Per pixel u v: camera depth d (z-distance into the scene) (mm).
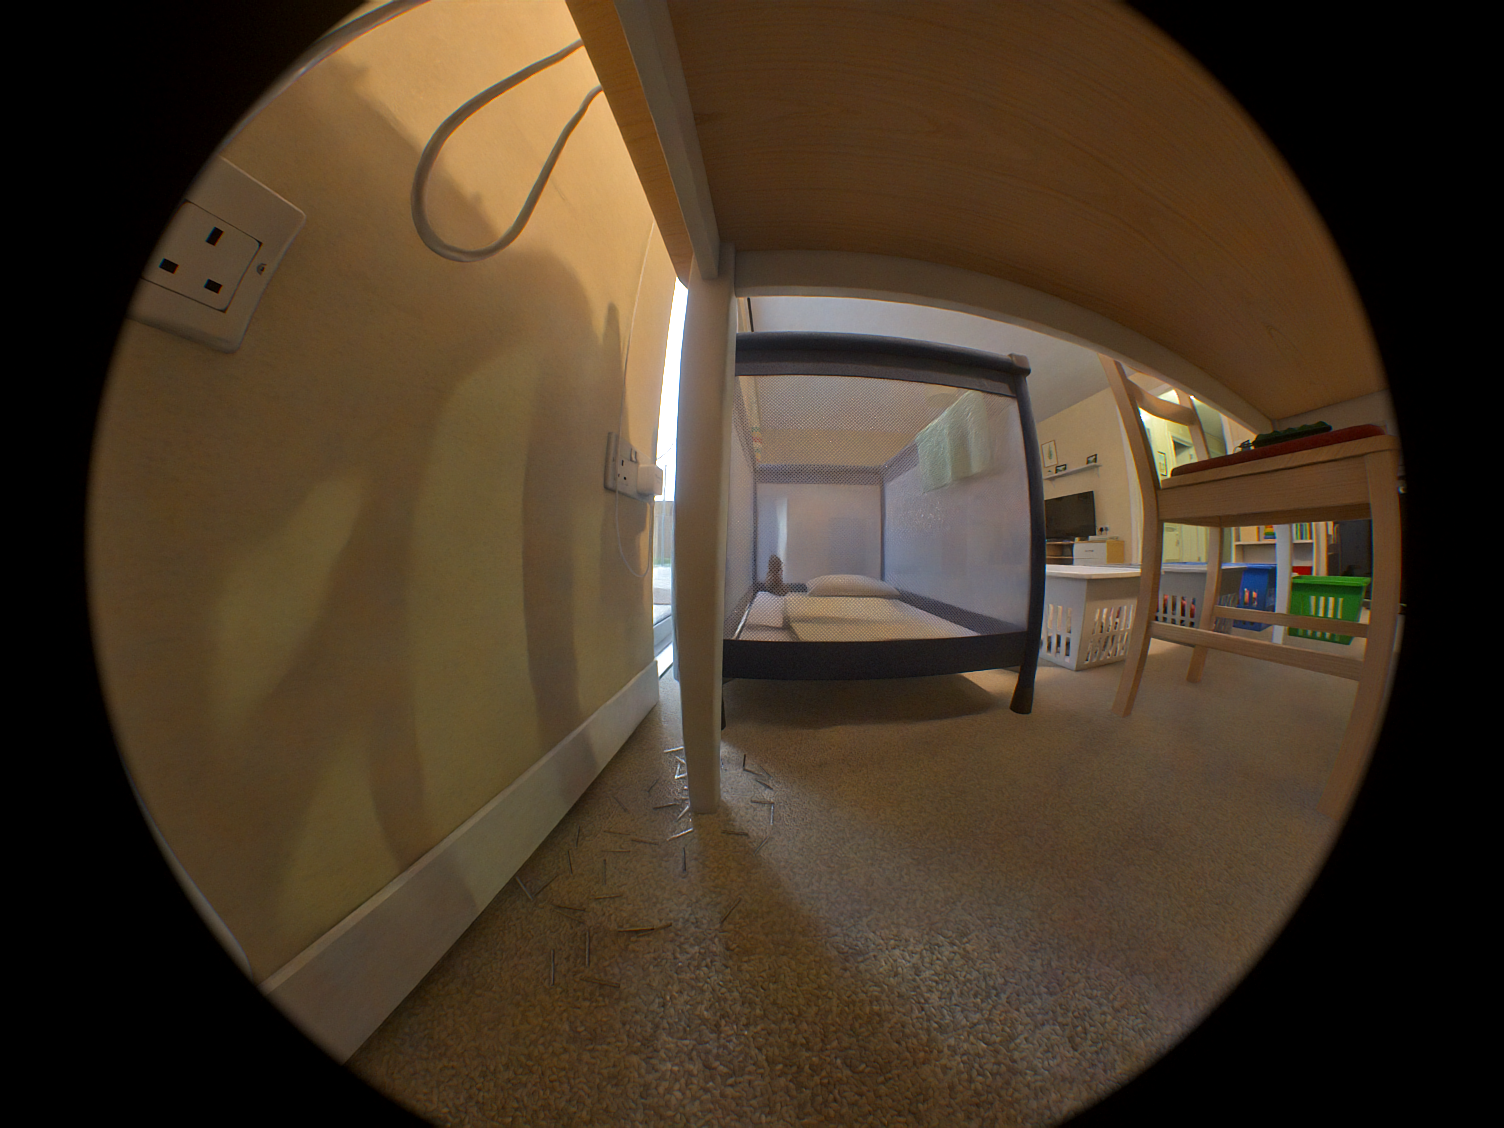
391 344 106
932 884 168
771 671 494
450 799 136
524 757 226
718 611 297
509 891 141
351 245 55
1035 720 395
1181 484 233
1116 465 2167
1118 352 253
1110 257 163
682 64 86
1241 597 378
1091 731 309
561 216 216
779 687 671
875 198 215
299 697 60
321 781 56
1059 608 686
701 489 293
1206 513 195
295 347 50
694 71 93
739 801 316
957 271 283
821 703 586
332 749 69
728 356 295
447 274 127
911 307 1932
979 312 290
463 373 169
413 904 66
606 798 297
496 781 185
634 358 462
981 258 257
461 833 128
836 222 257
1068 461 2923
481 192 119
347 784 70
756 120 142
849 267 298
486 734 188
